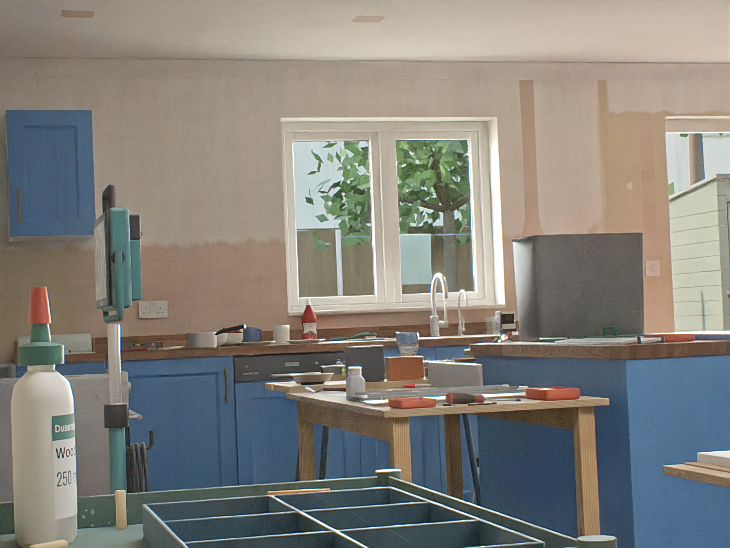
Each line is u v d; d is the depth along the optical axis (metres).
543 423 4.159
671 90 8.176
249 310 7.511
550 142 7.977
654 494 3.885
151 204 7.405
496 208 7.949
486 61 7.810
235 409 6.858
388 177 7.888
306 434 4.828
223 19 6.499
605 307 4.915
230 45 7.099
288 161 7.771
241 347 6.851
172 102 7.454
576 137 8.017
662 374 3.905
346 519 1.006
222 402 6.831
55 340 7.082
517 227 7.907
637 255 4.949
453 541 0.916
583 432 3.863
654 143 8.136
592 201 8.026
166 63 7.408
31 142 6.886
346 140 7.873
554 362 4.365
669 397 3.908
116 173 7.366
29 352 1.073
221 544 0.878
